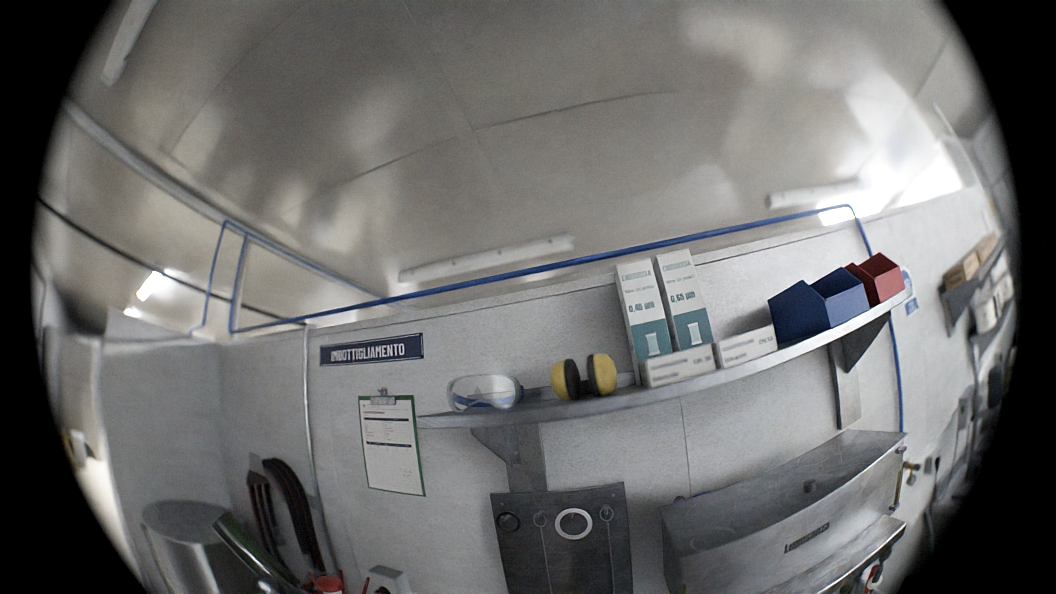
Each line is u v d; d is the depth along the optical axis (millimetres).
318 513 744
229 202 1207
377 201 1575
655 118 1255
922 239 509
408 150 1274
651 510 585
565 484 662
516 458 686
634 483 624
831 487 242
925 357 395
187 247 1411
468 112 1138
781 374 612
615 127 1306
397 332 911
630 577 489
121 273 1259
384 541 677
